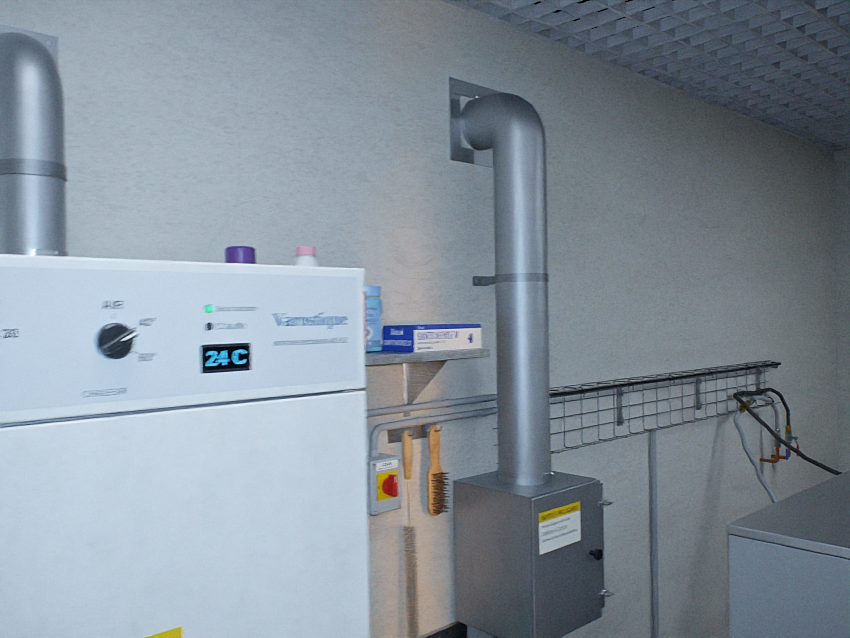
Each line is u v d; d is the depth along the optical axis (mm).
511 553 1983
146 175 1559
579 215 2602
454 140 2180
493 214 2297
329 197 1877
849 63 2774
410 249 2062
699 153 3199
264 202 1750
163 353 889
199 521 917
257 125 1739
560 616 2004
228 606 942
